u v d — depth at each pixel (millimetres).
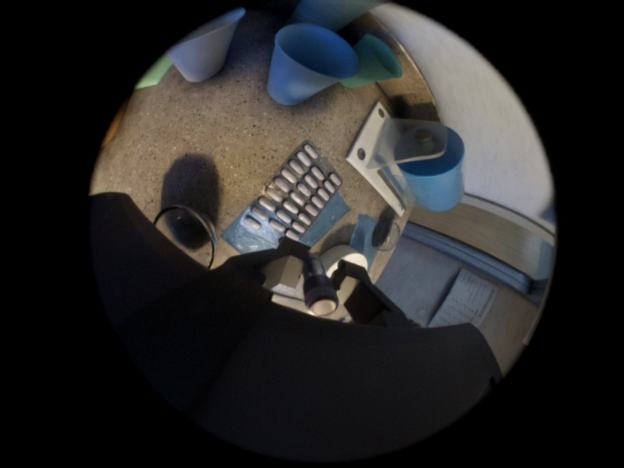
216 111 78
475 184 222
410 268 1443
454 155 101
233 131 97
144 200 60
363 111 161
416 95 130
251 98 90
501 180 126
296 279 59
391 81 130
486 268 628
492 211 216
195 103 59
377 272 333
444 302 947
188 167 84
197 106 63
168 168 71
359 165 181
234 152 106
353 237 234
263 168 128
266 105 102
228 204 120
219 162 102
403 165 159
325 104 131
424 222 1255
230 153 104
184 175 84
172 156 69
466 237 852
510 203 131
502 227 528
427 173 129
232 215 126
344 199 197
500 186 140
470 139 135
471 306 708
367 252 273
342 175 181
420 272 1329
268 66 77
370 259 290
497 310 423
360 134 166
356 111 156
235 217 128
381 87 155
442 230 1075
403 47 51
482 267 668
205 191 103
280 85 73
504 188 129
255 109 98
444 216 1084
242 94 83
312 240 191
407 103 160
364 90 146
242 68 64
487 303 562
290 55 60
